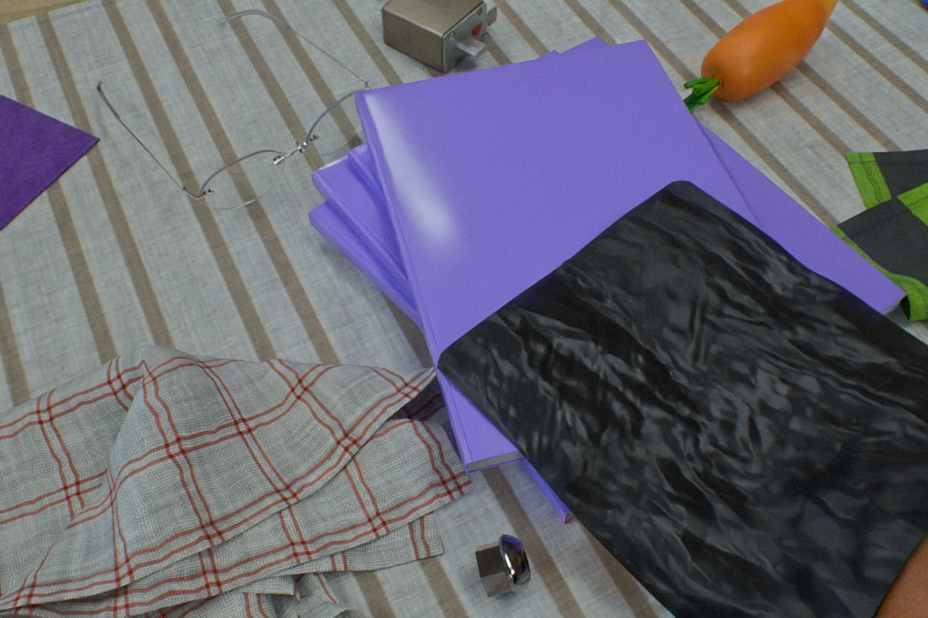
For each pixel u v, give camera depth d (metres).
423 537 0.387
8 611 0.335
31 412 0.397
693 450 0.363
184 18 0.596
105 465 0.397
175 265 0.475
